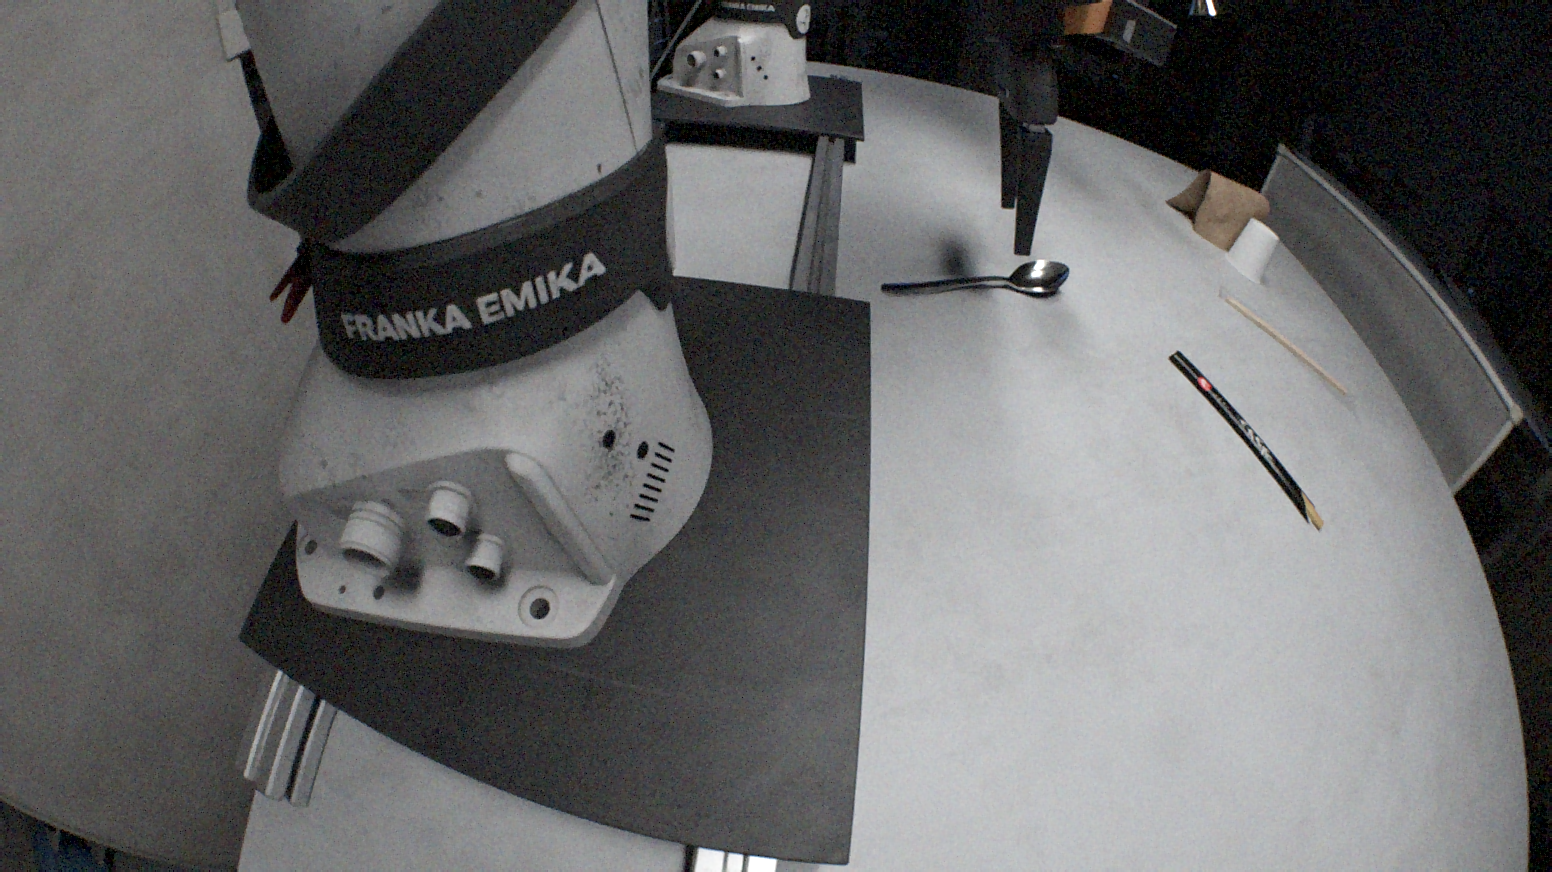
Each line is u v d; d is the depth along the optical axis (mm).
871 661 217
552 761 148
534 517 154
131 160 257
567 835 157
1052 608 236
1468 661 153
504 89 82
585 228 113
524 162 95
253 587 605
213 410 514
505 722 154
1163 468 302
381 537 138
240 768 111
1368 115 1927
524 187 99
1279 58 2841
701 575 201
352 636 161
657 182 135
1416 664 175
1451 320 371
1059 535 264
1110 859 151
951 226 488
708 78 600
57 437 200
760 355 286
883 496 275
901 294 395
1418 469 331
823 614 194
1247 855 134
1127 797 169
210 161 409
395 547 143
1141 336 403
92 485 266
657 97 607
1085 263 477
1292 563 250
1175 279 494
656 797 145
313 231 82
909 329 370
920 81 944
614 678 171
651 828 138
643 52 113
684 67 611
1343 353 477
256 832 112
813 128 545
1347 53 1943
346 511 146
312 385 129
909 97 830
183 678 404
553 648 175
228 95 397
